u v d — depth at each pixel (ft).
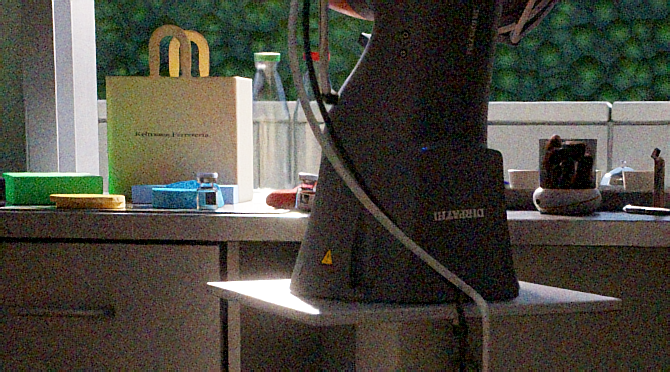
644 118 13.059
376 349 5.406
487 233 5.137
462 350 4.932
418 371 5.396
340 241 5.224
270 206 7.441
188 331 7.125
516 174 7.853
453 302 5.143
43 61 8.767
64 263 7.172
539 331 8.593
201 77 8.111
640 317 8.506
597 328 8.545
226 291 5.561
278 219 6.953
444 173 5.049
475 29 5.173
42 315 7.063
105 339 7.186
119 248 7.127
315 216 5.359
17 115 9.121
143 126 8.163
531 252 8.549
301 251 5.412
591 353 8.566
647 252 8.460
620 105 13.075
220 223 6.992
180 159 8.168
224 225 6.991
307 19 4.918
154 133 8.163
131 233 7.056
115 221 7.060
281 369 7.903
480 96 5.300
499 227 5.154
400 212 5.115
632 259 8.476
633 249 8.469
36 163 8.840
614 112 13.089
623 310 8.514
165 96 8.136
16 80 9.098
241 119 8.246
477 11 5.154
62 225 7.097
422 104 5.169
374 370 5.419
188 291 7.104
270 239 6.968
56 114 8.793
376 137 5.195
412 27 5.104
